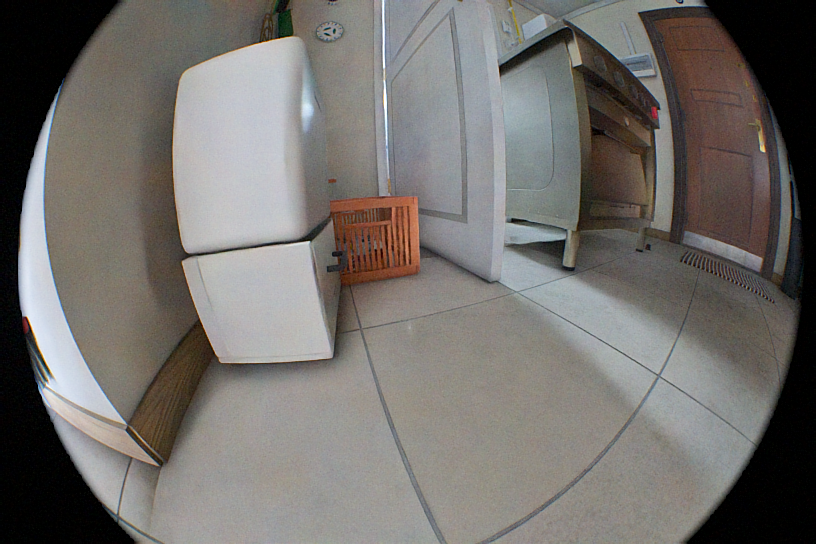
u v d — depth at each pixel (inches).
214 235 9.10
